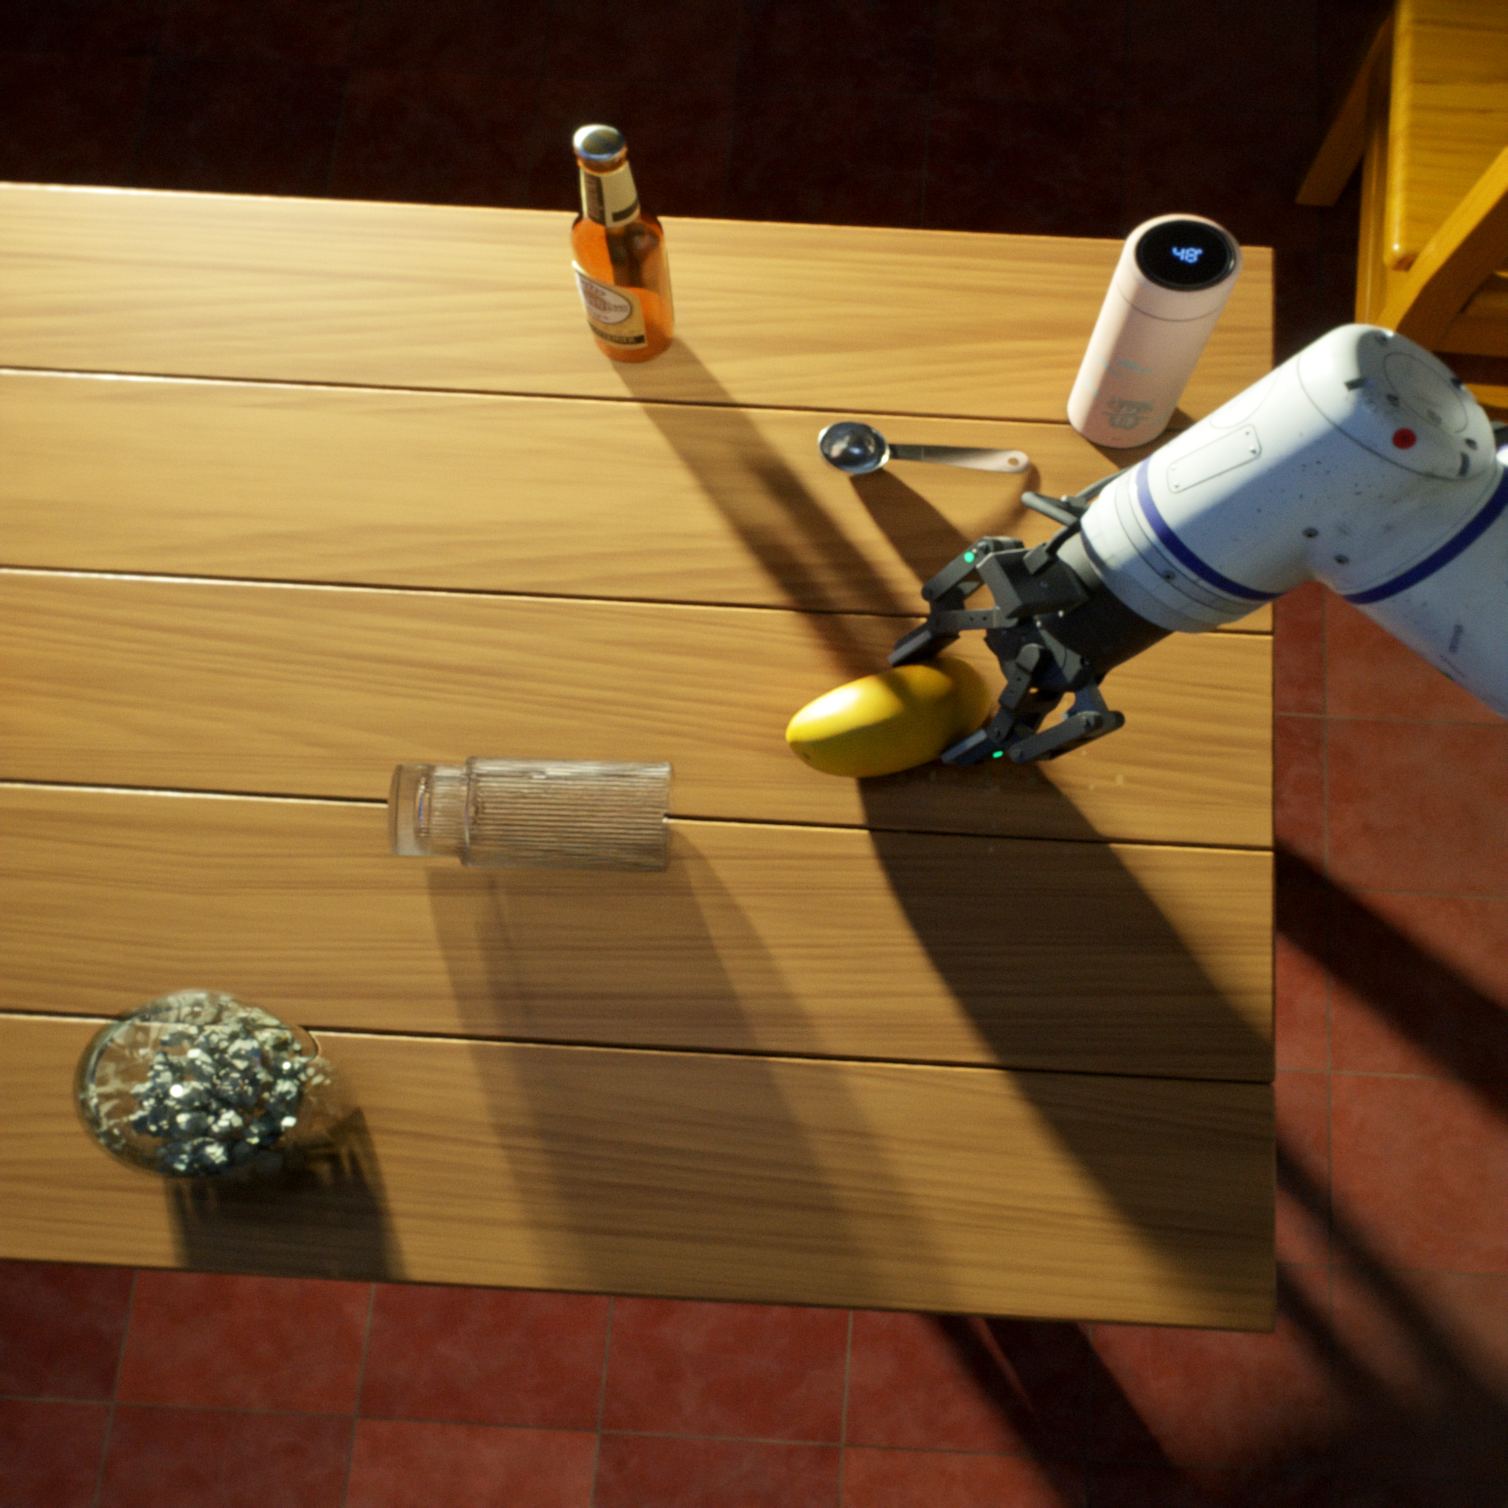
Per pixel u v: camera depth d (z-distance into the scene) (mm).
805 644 1211
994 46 2253
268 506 1238
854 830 1174
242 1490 1759
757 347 1276
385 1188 1105
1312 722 1995
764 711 1197
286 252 1296
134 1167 1108
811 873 1164
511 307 1284
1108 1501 1760
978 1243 1097
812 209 2183
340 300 1285
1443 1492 1764
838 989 1143
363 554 1228
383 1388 1787
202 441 1252
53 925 1152
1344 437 922
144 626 1212
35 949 1147
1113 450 1254
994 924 1155
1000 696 1111
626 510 1239
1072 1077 1127
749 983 1143
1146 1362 1798
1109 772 1185
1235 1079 1128
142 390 1264
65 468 1246
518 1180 1107
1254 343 1279
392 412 1259
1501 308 1642
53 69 2236
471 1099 1121
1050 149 2209
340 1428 1776
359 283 1289
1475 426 954
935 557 1229
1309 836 1957
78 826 1171
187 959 1146
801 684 1202
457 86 2232
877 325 1281
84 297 1285
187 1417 1778
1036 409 1263
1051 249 1300
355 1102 1120
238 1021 1135
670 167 2199
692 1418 1780
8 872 1162
